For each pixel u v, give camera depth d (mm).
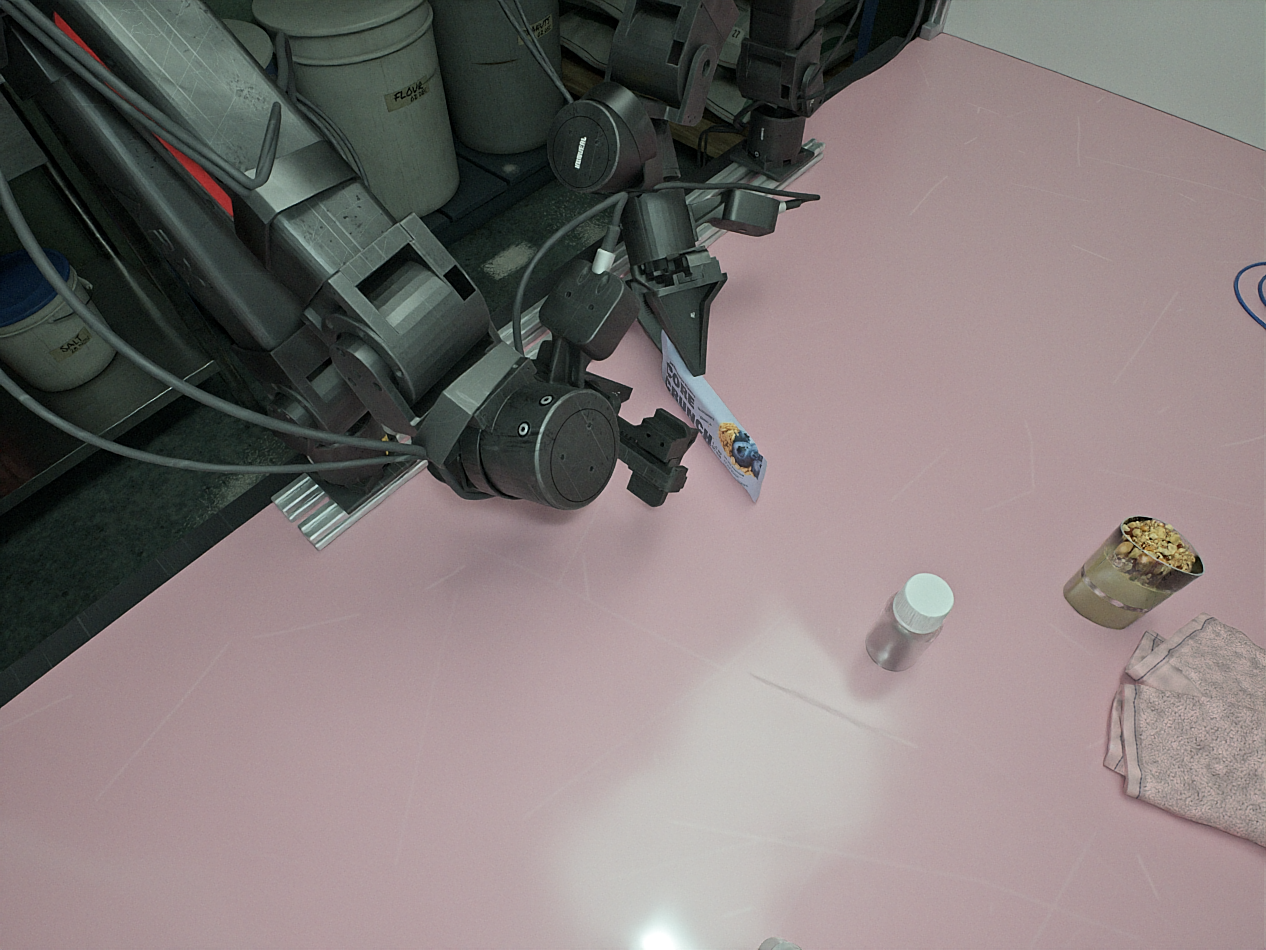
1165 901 427
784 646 527
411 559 574
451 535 586
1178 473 603
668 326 574
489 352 376
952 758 479
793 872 444
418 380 356
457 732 497
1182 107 908
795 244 781
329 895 441
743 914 432
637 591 555
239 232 343
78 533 1490
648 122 522
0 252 1564
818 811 463
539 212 2062
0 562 1454
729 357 689
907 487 602
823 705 502
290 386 467
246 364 479
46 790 478
